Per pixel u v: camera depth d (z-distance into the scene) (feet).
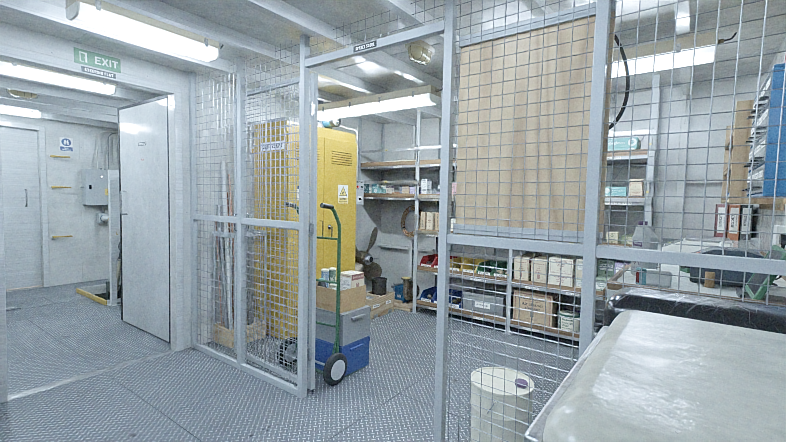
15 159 15.903
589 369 0.543
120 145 11.909
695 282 5.291
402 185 13.933
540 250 4.956
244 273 8.918
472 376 6.258
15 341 10.567
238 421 6.957
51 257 16.639
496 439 5.736
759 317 0.777
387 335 11.370
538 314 11.247
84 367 9.039
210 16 6.766
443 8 6.274
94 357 9.581
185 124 9.888
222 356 9.406
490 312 12.213
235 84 10.838
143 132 10.976
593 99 4.541
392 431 6.733
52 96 11.758
